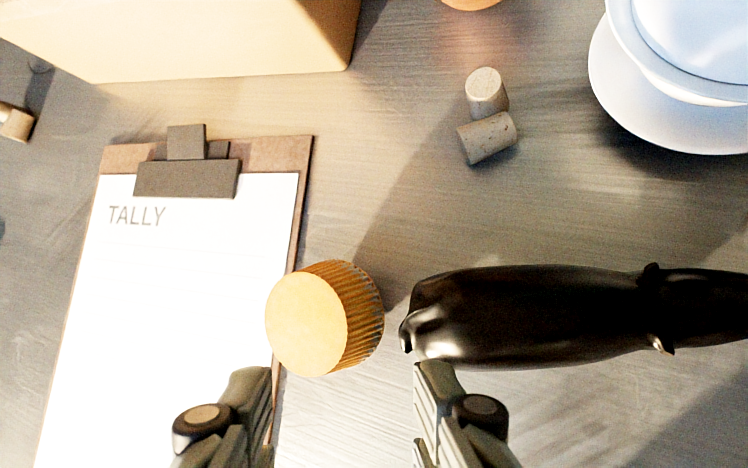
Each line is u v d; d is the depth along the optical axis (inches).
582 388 7.83
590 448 7.60
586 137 8.66
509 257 8.80
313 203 11.01
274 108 12.19
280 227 11.04
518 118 9.30
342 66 11.20
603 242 8.16
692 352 7.29
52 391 13.32
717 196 7.58
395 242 9.88
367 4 11.58
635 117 7.82
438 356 6.84
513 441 8.11
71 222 14.95
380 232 10.09
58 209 15.40
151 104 14.45
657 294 5.80
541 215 8.71
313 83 11.80
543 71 9.28
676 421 7.19
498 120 8.59
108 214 13.91
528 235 8.74
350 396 9.59
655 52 6.27
